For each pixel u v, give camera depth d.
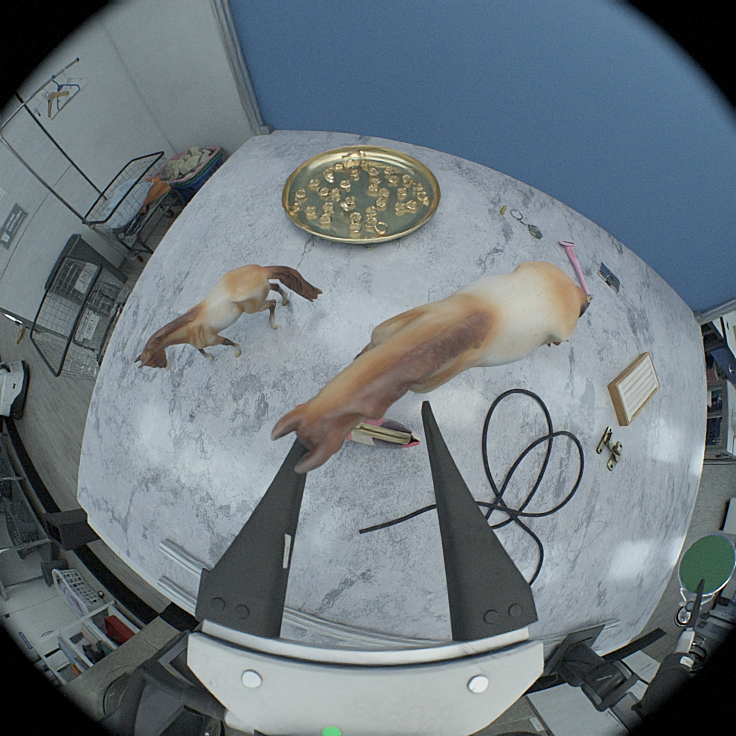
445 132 0.418
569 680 0.141
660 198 0.251
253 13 0.143
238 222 0.421
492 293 0.112
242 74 0.301
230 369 0.358
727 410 0.479
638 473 0.314
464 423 0.343
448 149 0.461
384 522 0.314
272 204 0.430
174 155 1.427
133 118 0.802
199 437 0.335
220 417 0.342
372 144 0.477
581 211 0.441
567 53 0.120
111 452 0.321
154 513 0.302
